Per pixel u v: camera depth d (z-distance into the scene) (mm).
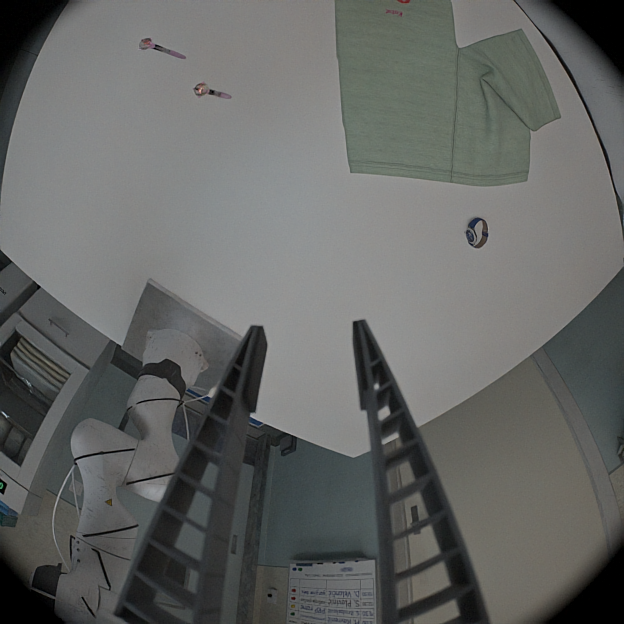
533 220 455
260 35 295
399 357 704
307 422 906
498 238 491
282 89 358
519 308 596
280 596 1201
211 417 73
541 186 407
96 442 368
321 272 564
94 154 401
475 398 1305
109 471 353
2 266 1368
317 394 806
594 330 791
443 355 698
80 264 558
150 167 432
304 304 613
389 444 1539
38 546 613
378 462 58
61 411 971
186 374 621
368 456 1548
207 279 581
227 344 672
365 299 599
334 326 647
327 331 657
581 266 502
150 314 625
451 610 604
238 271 568
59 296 621
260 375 95
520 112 310
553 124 320
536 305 587
